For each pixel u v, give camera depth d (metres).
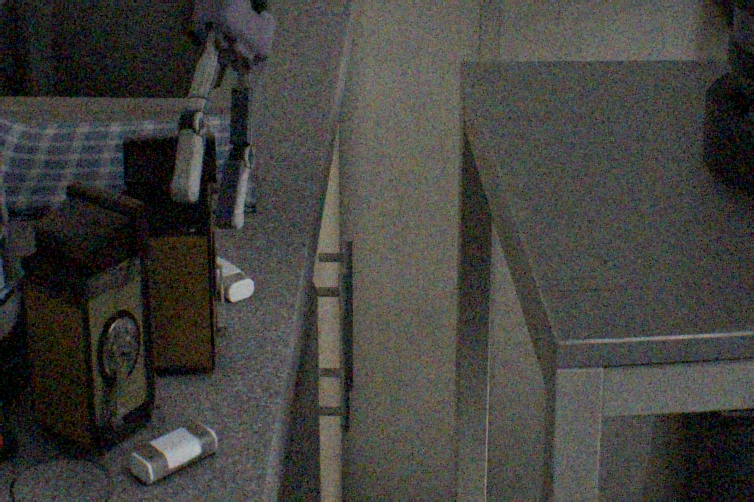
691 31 2.250
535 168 1.263
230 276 1.113
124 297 0.900
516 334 2.368
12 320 0.970
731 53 1.255
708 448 2.135
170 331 0.989
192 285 0.984
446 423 2.405
